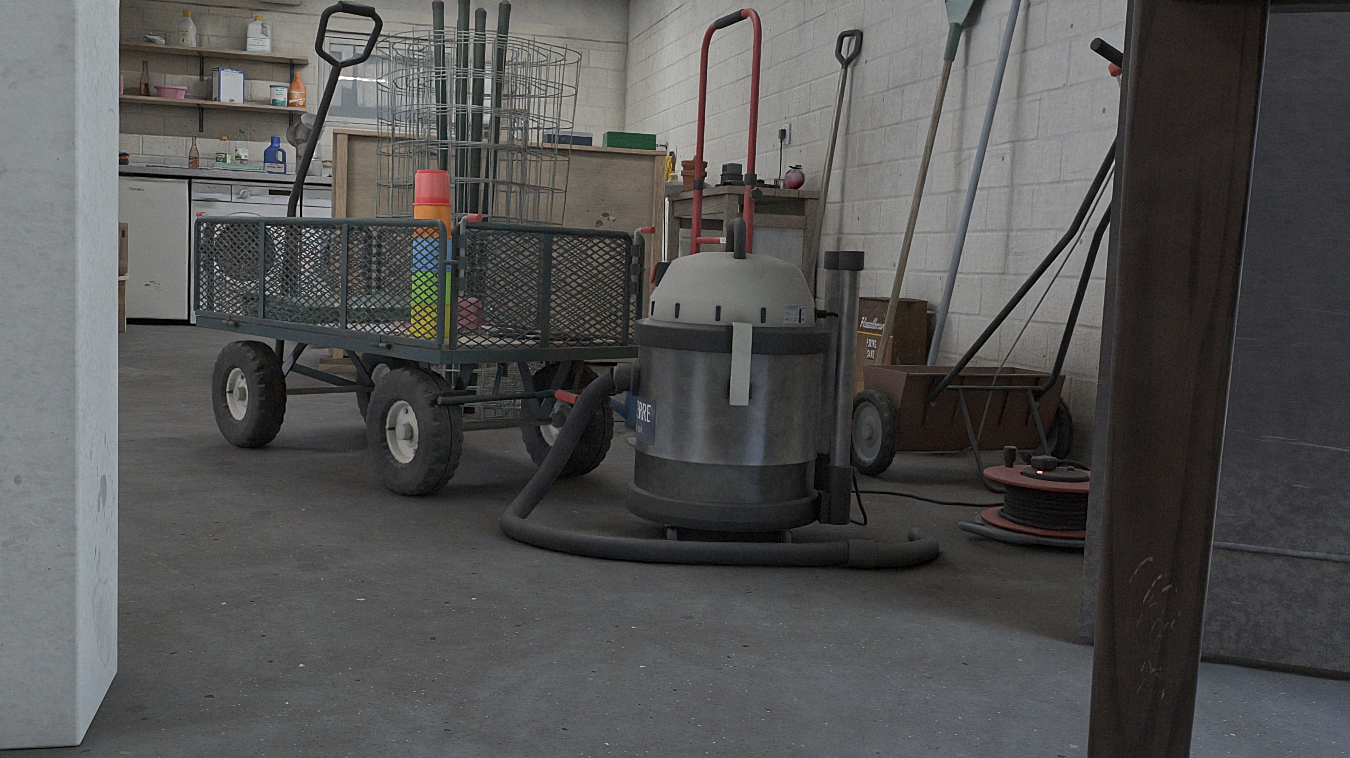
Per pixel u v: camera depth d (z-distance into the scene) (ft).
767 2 18.402
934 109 12.456
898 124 14.036
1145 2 2.036
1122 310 2.090
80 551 3.946
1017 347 11.512
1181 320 2.060
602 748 4.180
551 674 4.897
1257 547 5.307
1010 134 11.700
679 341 6.960
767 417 6.989
